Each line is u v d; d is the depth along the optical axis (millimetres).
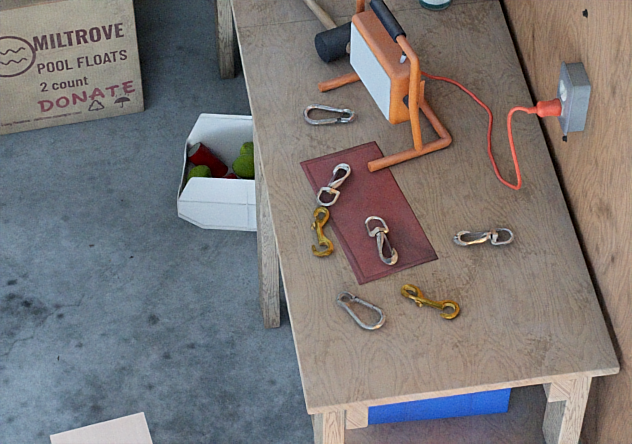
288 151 3204
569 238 3078
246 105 4555
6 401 3956
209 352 4048
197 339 4072
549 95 3206
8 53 4271
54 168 4409
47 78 4361
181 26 4742
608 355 2916
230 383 3993
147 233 4275
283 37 3395
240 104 4557
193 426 3917
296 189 3145
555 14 3093
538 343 2931
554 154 3221
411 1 3464
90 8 4226
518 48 3405
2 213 4312
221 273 4198
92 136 4480
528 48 3324
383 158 3171
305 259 3042
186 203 4224
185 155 4309
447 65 3350
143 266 4209
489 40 3395
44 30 4243
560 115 2992
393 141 3222
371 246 3060
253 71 3335
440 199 3133
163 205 4333
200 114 4278
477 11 3447
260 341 4070
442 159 3195
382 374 2887
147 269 4203
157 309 4127
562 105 2973
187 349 4053
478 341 2932
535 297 2993
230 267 4210
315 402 2851
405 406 3199
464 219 3103
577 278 3020
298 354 2912
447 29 3414
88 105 4466
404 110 3123
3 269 4199
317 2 3460
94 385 3986
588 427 3213
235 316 4115
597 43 2849
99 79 4403
